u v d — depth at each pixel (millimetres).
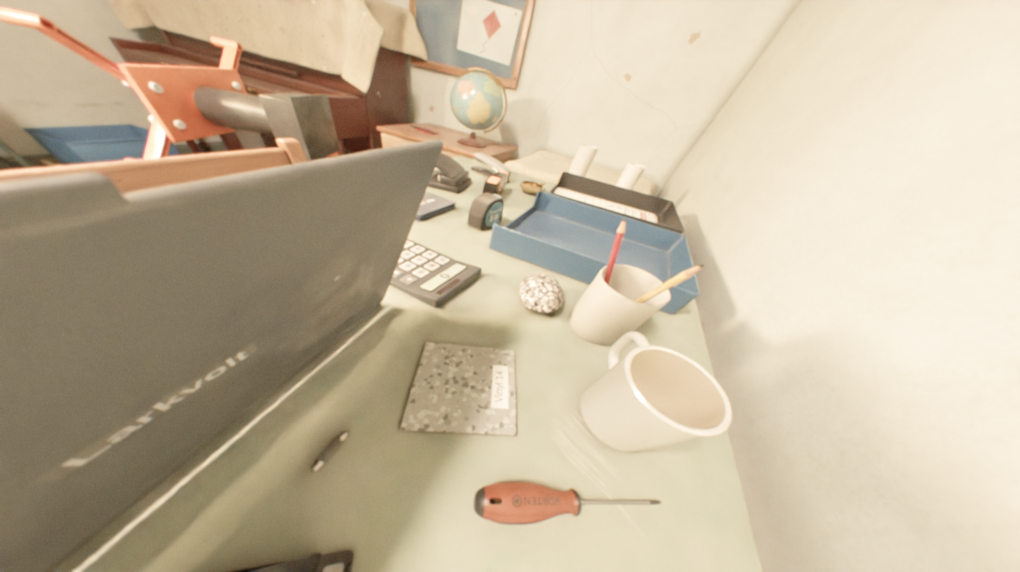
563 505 185
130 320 74
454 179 624
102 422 92
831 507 205
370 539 168
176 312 84
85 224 52
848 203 328
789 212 418
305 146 707
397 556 164
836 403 236
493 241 453
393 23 1240
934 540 158
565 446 233
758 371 324
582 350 324
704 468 240
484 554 172
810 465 230
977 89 261
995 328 177
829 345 265
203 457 184
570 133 1424
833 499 206
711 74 1093
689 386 227
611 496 210
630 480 221
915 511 169
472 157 1241
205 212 70
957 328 192
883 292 246
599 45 1158
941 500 162
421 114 1657
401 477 195
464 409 237
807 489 224
